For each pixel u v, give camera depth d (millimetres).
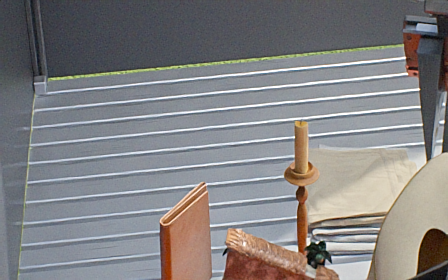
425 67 1152
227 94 1685
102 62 1727
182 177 1532
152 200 1498
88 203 1499
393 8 1727
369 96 1661
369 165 1505
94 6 1683
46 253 1428
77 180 1545
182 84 1702
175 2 1691
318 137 1592
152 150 1581
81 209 1491
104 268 1402
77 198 1511
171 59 1735
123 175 1547
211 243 1427
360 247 1398
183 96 1681
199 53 1734
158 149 1582
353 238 1405
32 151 1593
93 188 1523
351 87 1674
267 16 1715
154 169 1549
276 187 1505
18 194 1454
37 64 1702
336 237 1408
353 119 1613
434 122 1150
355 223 1415
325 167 1502
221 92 1683
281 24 1723
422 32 1165
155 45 1722
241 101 1661
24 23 1637
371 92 1662
